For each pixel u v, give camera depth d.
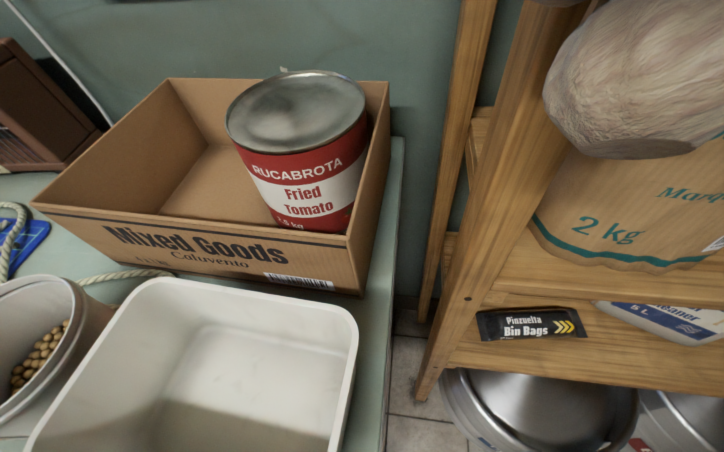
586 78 0.075
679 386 0.503
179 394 0.299
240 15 0.416
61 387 0.243
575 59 0.077
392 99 0.487
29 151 0.492
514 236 0.220
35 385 0.224
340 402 0.201
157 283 0.270
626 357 0.535
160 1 0.414
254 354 0.317
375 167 0.346
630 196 0.221
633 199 0.222
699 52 0.062
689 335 0.508
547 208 0.283
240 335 0.330
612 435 0.630
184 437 0.277
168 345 0.301
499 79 0.440
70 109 0.520
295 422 0.277
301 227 0.383
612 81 0.071
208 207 0.453
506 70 0.164
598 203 0.237
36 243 0.436
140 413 0.276
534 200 0.188
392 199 0.439
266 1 0.398
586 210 0.247
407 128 0.527
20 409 0.220
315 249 0.269
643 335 0.554
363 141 0.339
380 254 0.384
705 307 0.271
